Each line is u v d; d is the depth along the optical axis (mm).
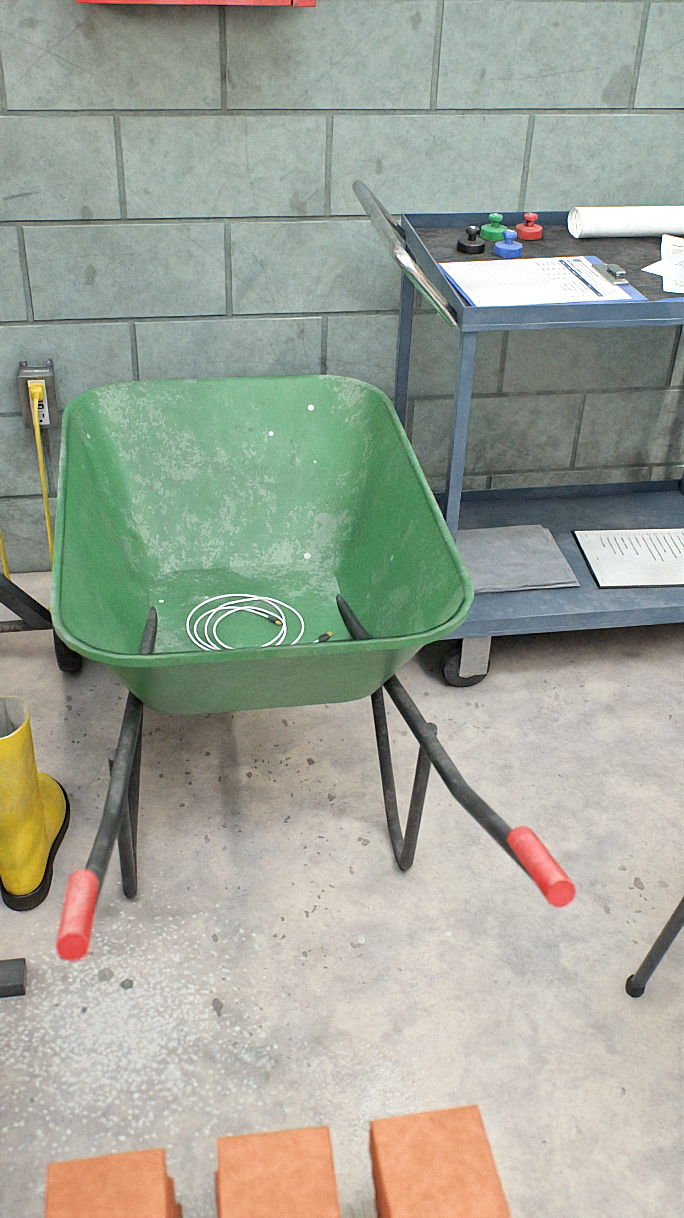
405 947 1878
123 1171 1203
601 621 2327
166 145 2221
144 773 2183
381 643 1587
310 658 1630
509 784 2192
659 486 2768
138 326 2415
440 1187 1200
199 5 2094
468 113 2280
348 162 2294
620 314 1949
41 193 2234
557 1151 1606
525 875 2010
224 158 2252
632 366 2656
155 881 1972
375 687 1794
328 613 2048
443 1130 1251
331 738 2280
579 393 2677
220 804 2124
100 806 2110
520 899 1967
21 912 1909
